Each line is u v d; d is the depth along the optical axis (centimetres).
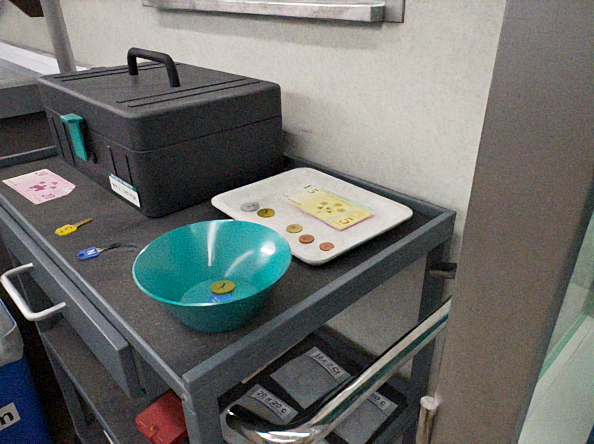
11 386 102.6
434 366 78.8
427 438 26.7
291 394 81.8
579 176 16.3
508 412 22.3
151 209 63.9
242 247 50.5
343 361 88.6
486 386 22.7
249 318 43.9
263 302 43.4
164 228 62.2
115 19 118.9
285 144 86.9
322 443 73.3
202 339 43.0
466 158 60.9
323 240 57.8
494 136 18.0
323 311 46.9
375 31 64.2
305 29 73.4
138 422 74.9
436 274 61.7
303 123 81.3
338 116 74.7
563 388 41.2
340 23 68.0
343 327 93.9
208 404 39.3
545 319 19.2
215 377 38.6
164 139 60.9
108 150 65.8
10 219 70.9
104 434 112.9
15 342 99.7
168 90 69.2
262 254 49.2
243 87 70.3
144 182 61.9
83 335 56.0
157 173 61.9
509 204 18.5
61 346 93.8
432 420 26.1
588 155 15.9
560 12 15.1
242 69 88.4
